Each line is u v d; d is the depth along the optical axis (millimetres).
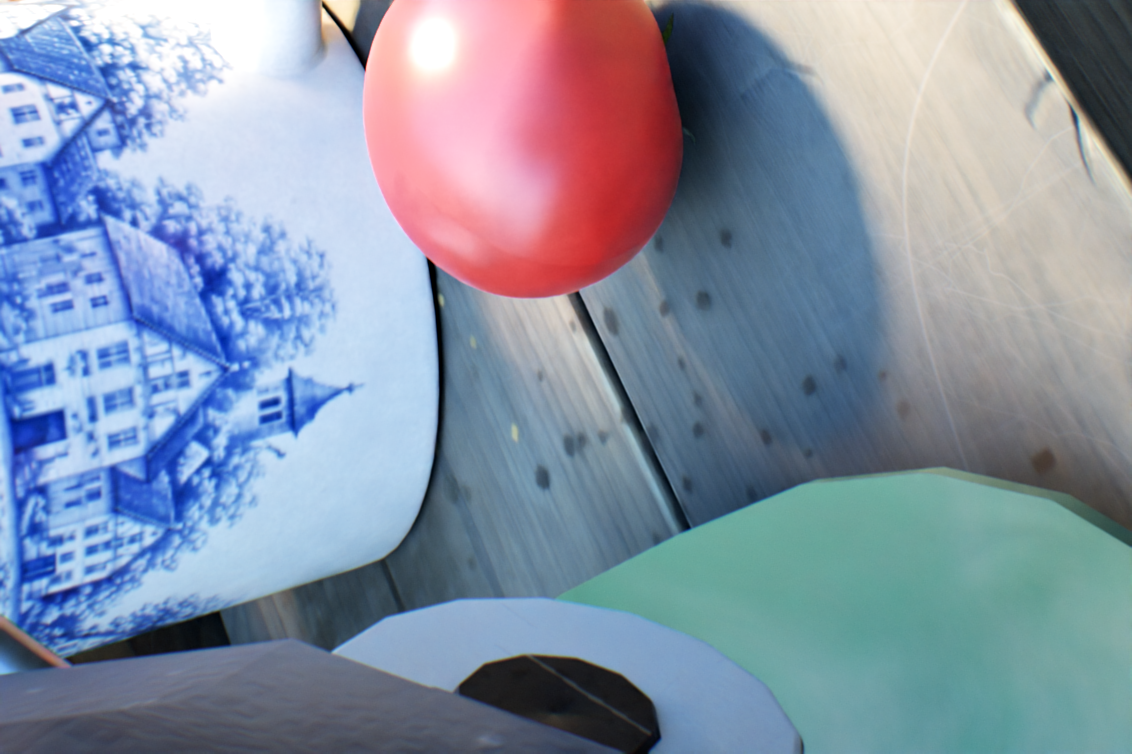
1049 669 254
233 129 398
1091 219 242
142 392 373
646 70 289
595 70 284
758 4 297
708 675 97
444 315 407
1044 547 245
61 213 374
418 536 434
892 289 278
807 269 295
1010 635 258
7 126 381
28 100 388
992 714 265
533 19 285
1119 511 244
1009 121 252
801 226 295
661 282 331
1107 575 240
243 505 393
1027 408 256
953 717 273
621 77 285
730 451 320
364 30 423
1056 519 240
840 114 283
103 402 370
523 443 384
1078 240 244
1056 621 250
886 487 251
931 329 271
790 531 268
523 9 286
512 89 282
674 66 319
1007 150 253
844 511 260
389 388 402
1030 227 251
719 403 321
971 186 260
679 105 319
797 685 296
